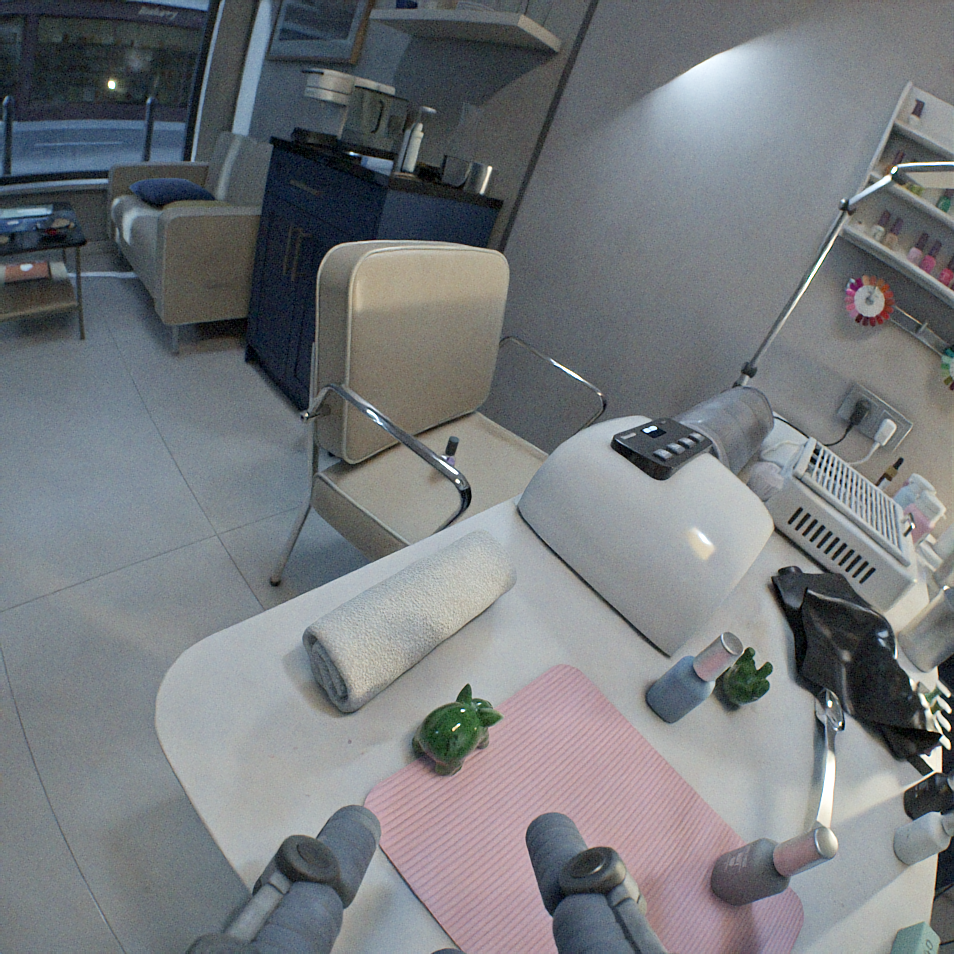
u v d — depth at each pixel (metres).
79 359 1.559
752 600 0.440
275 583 1.148
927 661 0.427
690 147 0.985
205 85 2.148
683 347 1.163
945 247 0.677
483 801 0.227
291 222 1.409
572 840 0.108
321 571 1.241
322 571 1.242
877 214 0.755
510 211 1.381
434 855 0.198
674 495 0.361
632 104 1.035
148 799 0.688
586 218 1.230
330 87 1.237
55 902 0.476
